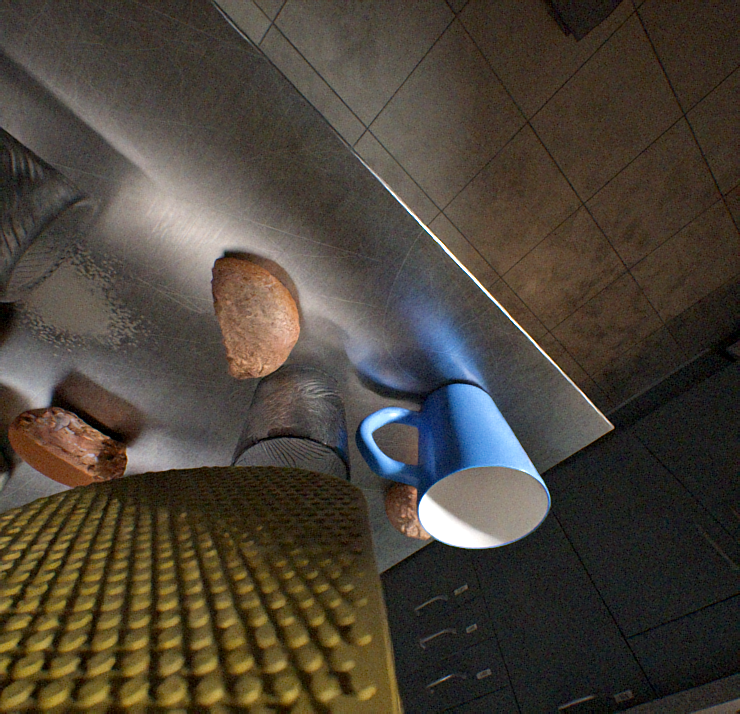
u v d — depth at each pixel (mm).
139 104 219
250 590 62
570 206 1130
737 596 992
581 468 1482
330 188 249
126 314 287
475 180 1076
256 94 219
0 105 215
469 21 888
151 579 66
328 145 235
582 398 361
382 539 467
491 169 1063
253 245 266
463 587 1571
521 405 361
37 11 195
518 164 1060
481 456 247
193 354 310
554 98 981
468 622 1476
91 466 326
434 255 277
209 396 334
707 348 1444
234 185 244
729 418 1218
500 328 314
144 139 228
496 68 940
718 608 1005
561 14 823
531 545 1460
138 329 295
